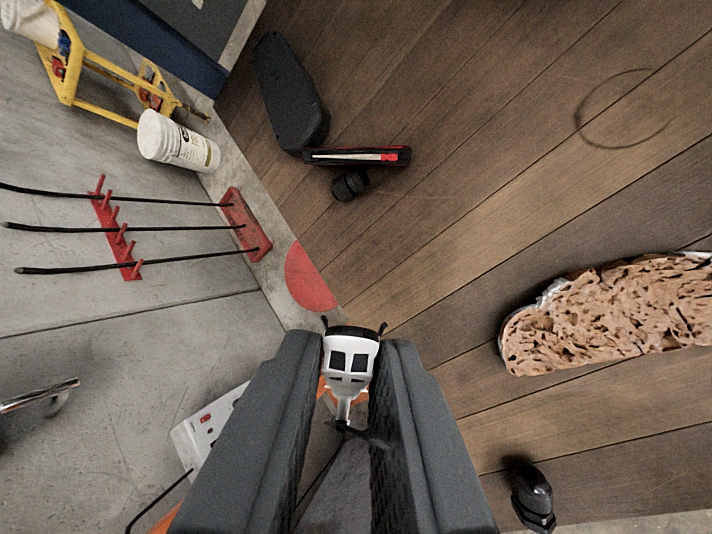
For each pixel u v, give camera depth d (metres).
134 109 1.668
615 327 0.150
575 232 0.165
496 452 0.199
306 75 0.228
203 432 0.693
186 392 0.896
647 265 0.141
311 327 1.375
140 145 1.383
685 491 0.151
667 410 0.151
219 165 1.631
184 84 1.736
